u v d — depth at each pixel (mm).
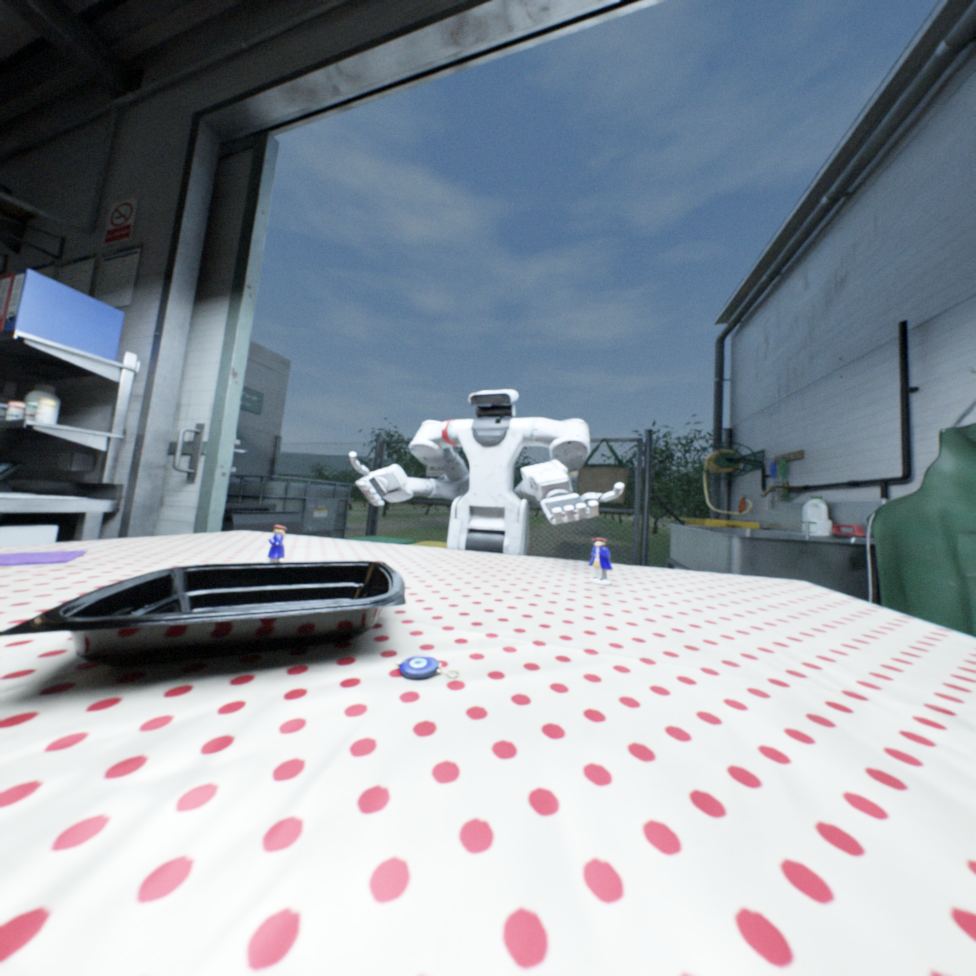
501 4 813
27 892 86
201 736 144
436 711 169
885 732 168
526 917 86
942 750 157
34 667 192
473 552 720
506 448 897
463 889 91
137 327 1067
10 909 83
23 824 103
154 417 1016
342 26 948
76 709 158
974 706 196
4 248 1374
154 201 1114
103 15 1091
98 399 1084
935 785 135
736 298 2485
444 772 131
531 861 99
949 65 1075
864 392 1370
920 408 1136
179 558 516
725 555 1298
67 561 454
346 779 125
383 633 263
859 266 1435
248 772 127
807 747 155
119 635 184
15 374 1096
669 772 136
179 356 1069
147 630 188
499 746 146
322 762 133
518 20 838
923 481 1040
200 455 1075
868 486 1324
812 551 1190
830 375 1568
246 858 97
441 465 1115
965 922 89
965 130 1047
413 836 105
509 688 193
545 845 104
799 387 1793
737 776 135
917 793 131
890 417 1246
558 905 89
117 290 1109
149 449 1009
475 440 919
